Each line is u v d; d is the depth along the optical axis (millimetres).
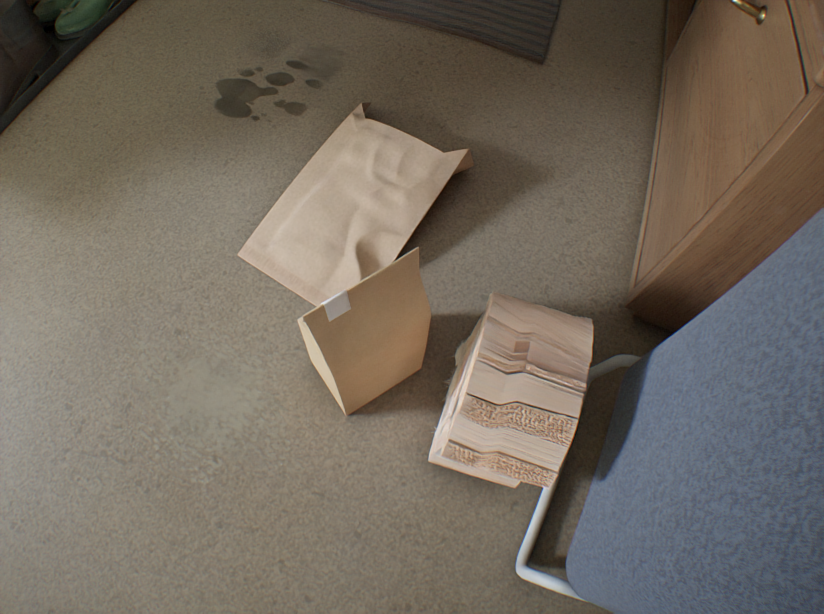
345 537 496
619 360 505
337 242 671
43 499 504
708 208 431
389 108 833
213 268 681
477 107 832
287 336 628
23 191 758
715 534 207
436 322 635
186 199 743
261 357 613
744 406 241
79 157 793
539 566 468
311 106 839
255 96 854
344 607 452
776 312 246
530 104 835
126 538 487
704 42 598
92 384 589
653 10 991
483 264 677
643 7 996
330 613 449
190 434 559
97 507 505
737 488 210
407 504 515
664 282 511
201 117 832
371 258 667
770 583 148
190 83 878
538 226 707
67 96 875
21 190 759
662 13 987
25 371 594
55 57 922
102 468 531
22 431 550
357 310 421
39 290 661
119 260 688
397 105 836
